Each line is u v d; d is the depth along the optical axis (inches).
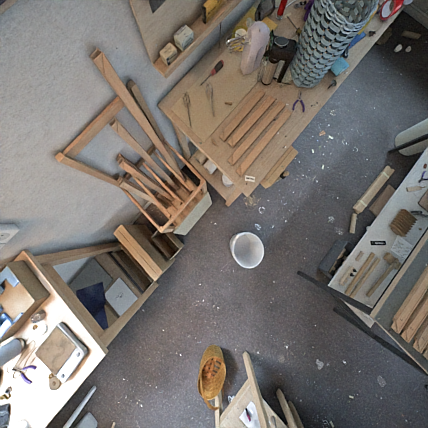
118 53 22.53
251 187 31.74
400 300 32.76
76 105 22.66
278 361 60.05
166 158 44.84
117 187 42.57
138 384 59.49
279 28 35.98
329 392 58.72
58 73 19.02
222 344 60.87
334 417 57.77
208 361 60.06
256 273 63.82
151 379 59.65
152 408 58.53
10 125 18.71
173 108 33.80
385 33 75.82
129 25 21.41
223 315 62.08
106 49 21.15
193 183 64.50
